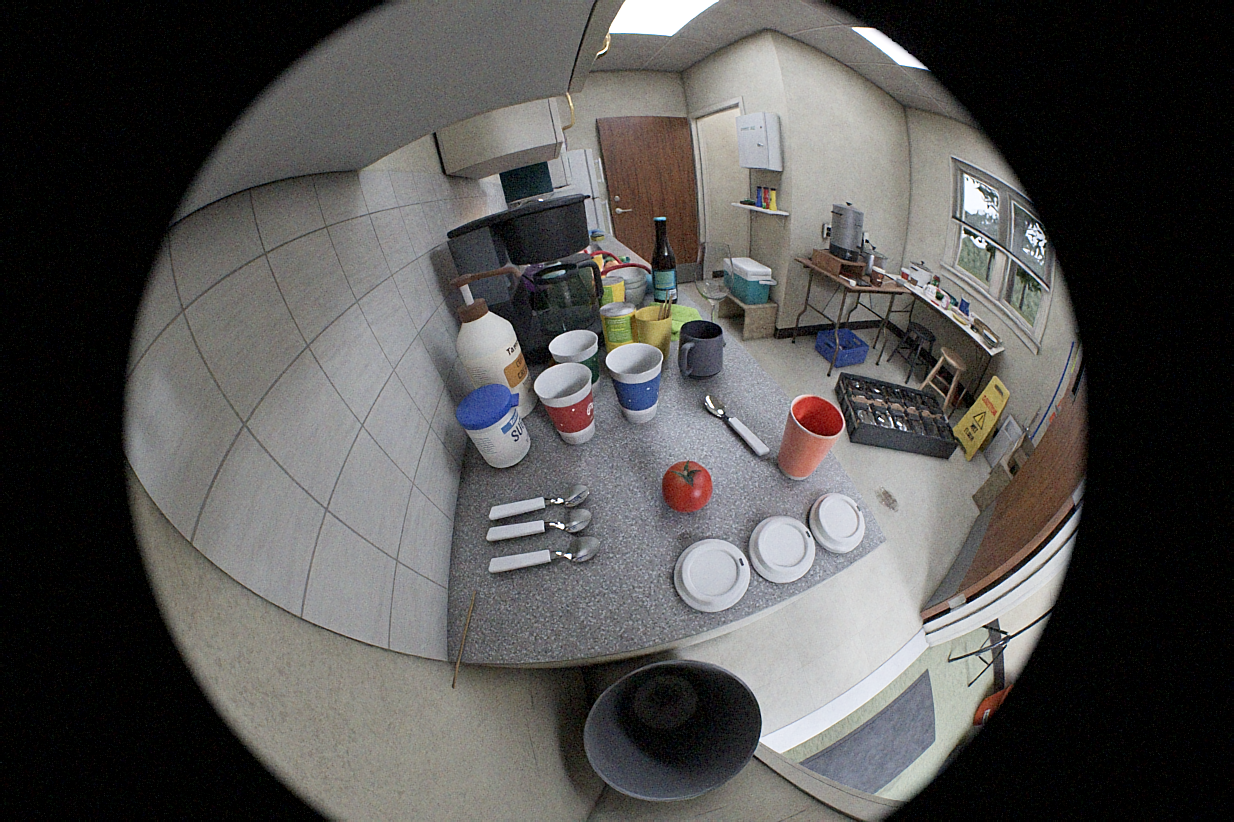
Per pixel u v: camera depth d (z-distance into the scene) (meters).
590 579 0.331
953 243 0.907
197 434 0.054
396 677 0.176
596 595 0.316
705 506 0.376
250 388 0.109
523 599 0.320
